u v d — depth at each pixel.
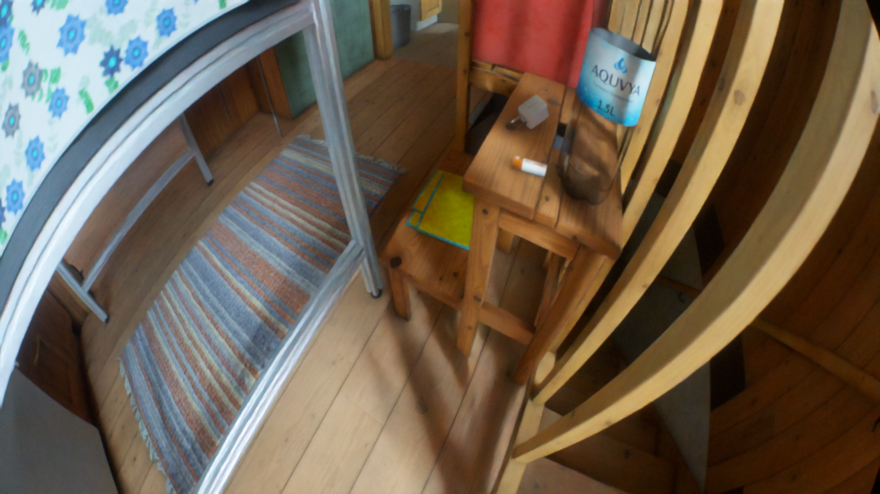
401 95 1.591
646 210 2.215
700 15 0.146
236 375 0.707
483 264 0.483
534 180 0.365
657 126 0.255
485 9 0.626
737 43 0.090
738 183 0.857
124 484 0.438
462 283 0.580
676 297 1.348
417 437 0.640
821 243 0.273
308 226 1.024
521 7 0.578
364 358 0.755
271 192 1.149
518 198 0.346
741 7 0.077
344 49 1.660
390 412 0.675
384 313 0.830
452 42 2.173
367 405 0.685
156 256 0.983
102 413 0.546
